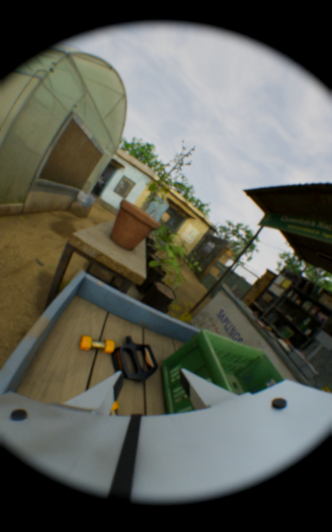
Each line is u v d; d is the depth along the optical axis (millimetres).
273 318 2446
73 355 216
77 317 296
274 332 2396
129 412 180
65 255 423
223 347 325
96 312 350
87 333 279
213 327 1834
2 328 547
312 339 1652
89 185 3150
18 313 700
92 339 275
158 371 304
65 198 2507
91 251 406
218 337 301
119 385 92
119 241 538
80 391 168
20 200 1394
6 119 580
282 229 1452
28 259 1120
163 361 318
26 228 1415
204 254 6820
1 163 806
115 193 6189
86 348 236
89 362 225
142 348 330
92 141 1954
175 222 10725
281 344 1096
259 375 360
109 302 369
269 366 352
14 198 1268
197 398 66
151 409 205
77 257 1767
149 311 395
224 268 4869
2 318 587
